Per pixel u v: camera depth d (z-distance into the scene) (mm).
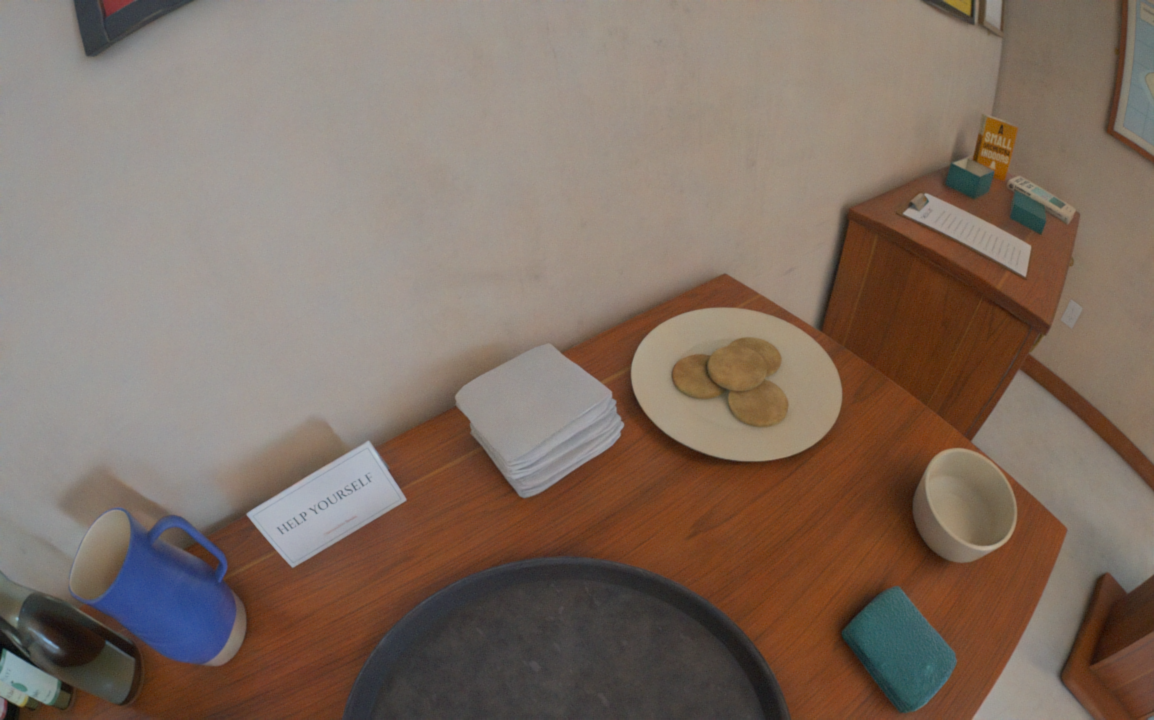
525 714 300
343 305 420
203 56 220
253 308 366
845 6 509
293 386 434
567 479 464
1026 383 1456
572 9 358
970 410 738
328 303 410
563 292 569
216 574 336
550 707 303
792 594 348
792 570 363
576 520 429
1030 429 1293
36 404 247
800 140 641
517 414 446
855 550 364
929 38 671
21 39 91
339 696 313
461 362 544
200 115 247
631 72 433
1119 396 1029
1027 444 1251
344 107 315
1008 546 320
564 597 371
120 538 278
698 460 462
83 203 214
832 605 333
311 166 329
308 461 494
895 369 889
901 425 453
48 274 215
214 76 235
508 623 358
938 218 762
